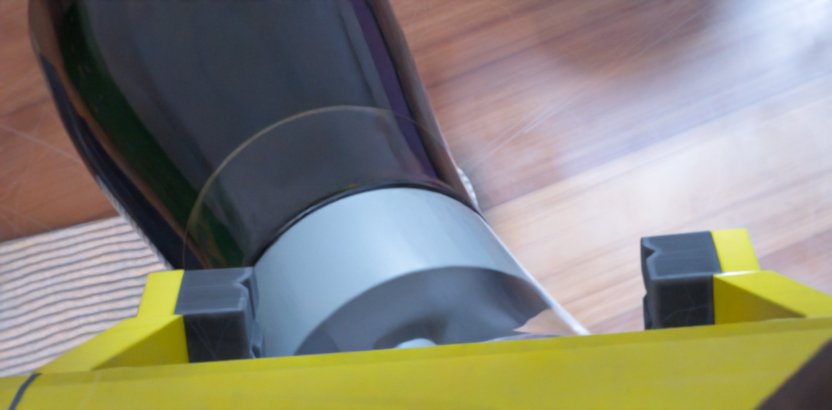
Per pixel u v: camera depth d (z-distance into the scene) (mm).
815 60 547
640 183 534
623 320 514
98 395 241
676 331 244
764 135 537
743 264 279
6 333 525
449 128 548
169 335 278
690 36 555
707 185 531
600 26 560
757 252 520
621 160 538
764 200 527
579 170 537
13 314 528
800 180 529
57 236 538
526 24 562
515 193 536
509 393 233
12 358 522
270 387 239
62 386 243
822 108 539
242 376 242
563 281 522
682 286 278
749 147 536
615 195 533
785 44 550
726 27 555
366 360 243
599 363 237
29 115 565
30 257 536
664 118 543
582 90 550
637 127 542
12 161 558
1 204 551
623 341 242
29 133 562
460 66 558
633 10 561
